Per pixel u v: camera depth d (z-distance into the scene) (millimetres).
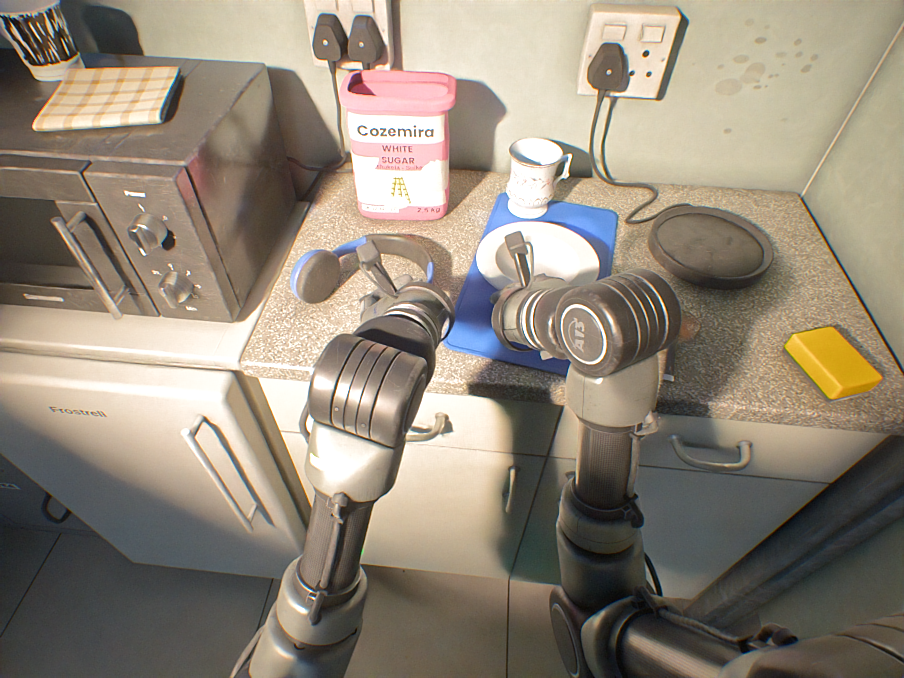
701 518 937
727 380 678
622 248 850
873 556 812
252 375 705
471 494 957
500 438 807
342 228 876
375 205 867
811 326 742
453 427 797
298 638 454
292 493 1089
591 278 741
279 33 862
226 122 719
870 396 665
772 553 969
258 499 969
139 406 765
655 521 964
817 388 666
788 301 775
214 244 717
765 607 1083
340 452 404
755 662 242
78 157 640
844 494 799
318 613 442
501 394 681
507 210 910
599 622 481
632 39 782
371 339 442
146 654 1255
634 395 427
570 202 932
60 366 761
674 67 840
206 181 681
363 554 1246
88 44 906
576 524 507
